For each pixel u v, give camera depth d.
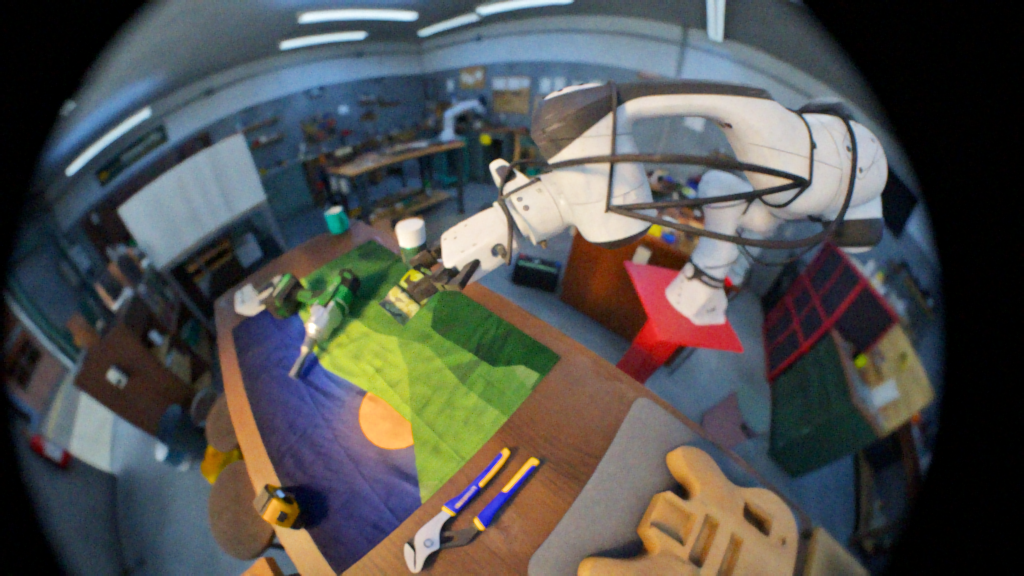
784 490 0.759
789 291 1.310
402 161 1.926
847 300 0.537
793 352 1.060
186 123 1.272
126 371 0.612
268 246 2.236
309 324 0.496
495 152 3.425
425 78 3.312
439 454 0.394
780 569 0.133
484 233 0.313
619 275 1.379
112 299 0.678
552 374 0.487
